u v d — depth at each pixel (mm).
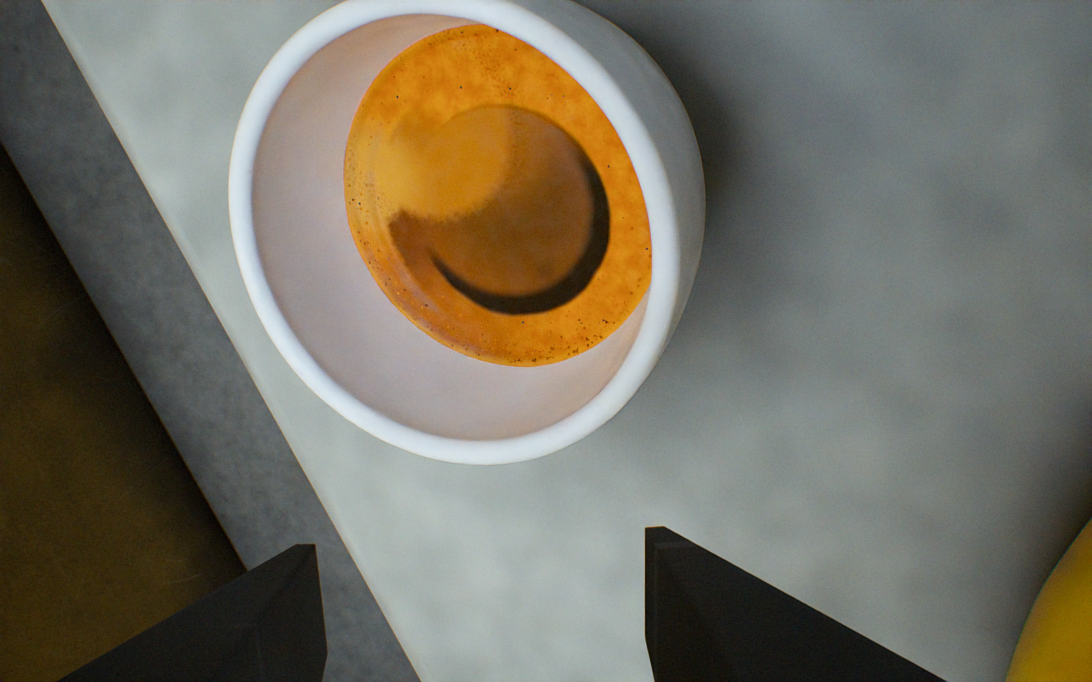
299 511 1391
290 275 185
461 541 242
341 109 185
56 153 1345
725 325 209
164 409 1411
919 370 200
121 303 1382
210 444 1404
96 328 1394
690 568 95
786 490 215
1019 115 182
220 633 87
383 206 192
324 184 189
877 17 185
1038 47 178
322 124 184
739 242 203
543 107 178
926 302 196
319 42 164
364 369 187
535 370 190
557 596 239
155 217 1328
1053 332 191
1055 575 183
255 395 1359
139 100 235
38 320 1334
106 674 81
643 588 231
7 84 1338
